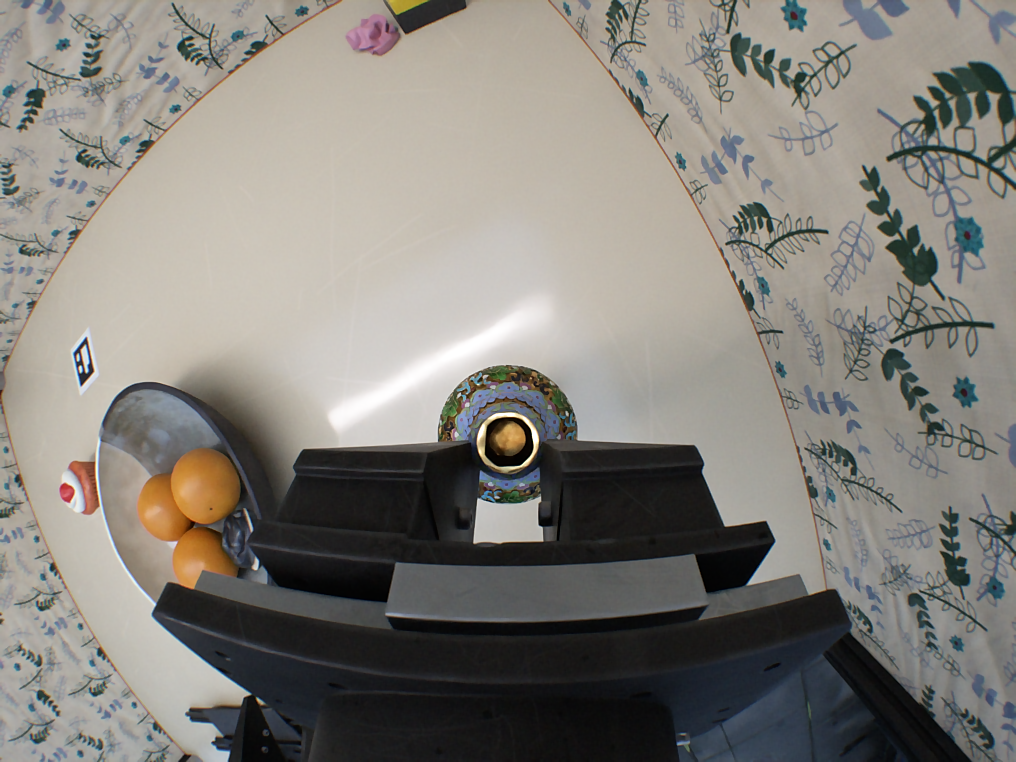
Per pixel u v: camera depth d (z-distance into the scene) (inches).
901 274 5.28
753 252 10.39
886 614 8.34
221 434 10.60
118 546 11.38
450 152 12.72
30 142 7.27
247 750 8.34
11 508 14.48
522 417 5.19
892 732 6.12
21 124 6.18
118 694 15.71
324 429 13.74
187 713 15.47
